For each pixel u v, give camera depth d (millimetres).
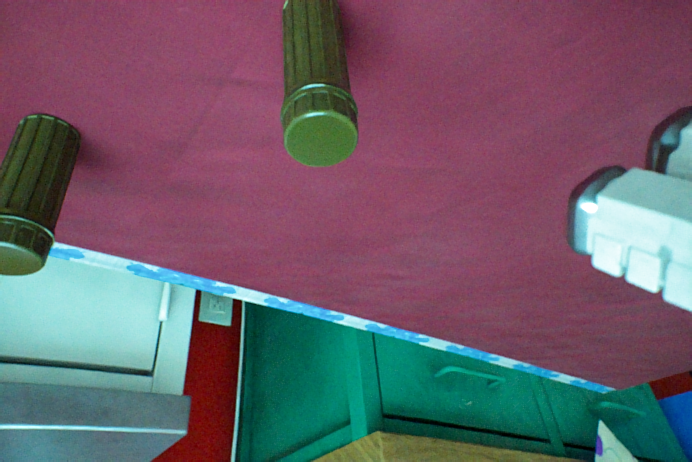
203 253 394
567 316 542
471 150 323
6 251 234
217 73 262
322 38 207
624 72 286
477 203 370
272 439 863
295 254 406
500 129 311
